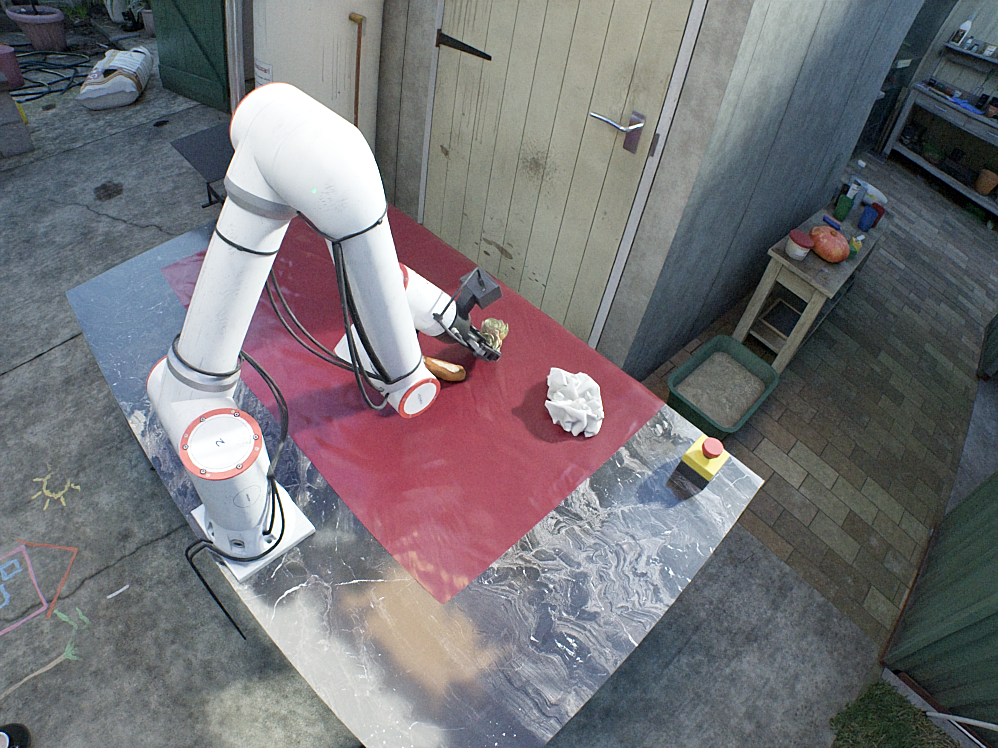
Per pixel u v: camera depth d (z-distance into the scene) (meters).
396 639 0.818
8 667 1.201
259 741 1.235
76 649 1.268
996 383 2.768
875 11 1.754
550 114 1.702
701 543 1.001
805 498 2.014
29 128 3.124
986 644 1.279
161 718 1.210
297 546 0.890
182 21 3.079
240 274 0.713
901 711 1.460
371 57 1.924
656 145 1.498
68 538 1.473
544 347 1.270
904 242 3.745
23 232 2.386
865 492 2.070
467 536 0.951
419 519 0.959
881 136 5.048
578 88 1.582
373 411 1.092
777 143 1.788
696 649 1.584
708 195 1.607
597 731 1.392
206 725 1.229
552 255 1.988
